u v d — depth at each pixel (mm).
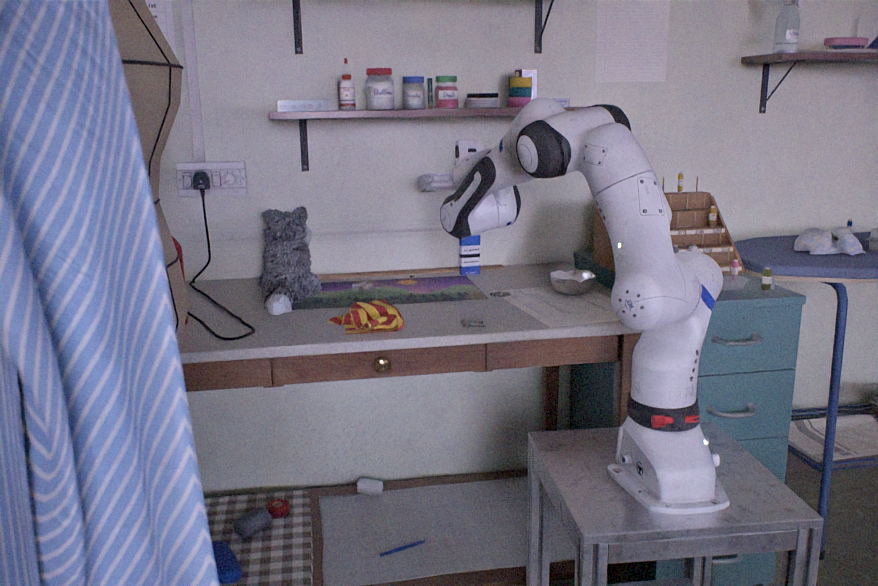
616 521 1231
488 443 2378
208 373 1551
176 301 1153
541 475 1472
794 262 1972
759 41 2224
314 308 1788
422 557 1891
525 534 1985
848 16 2252
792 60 2090
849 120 2330
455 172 1852
